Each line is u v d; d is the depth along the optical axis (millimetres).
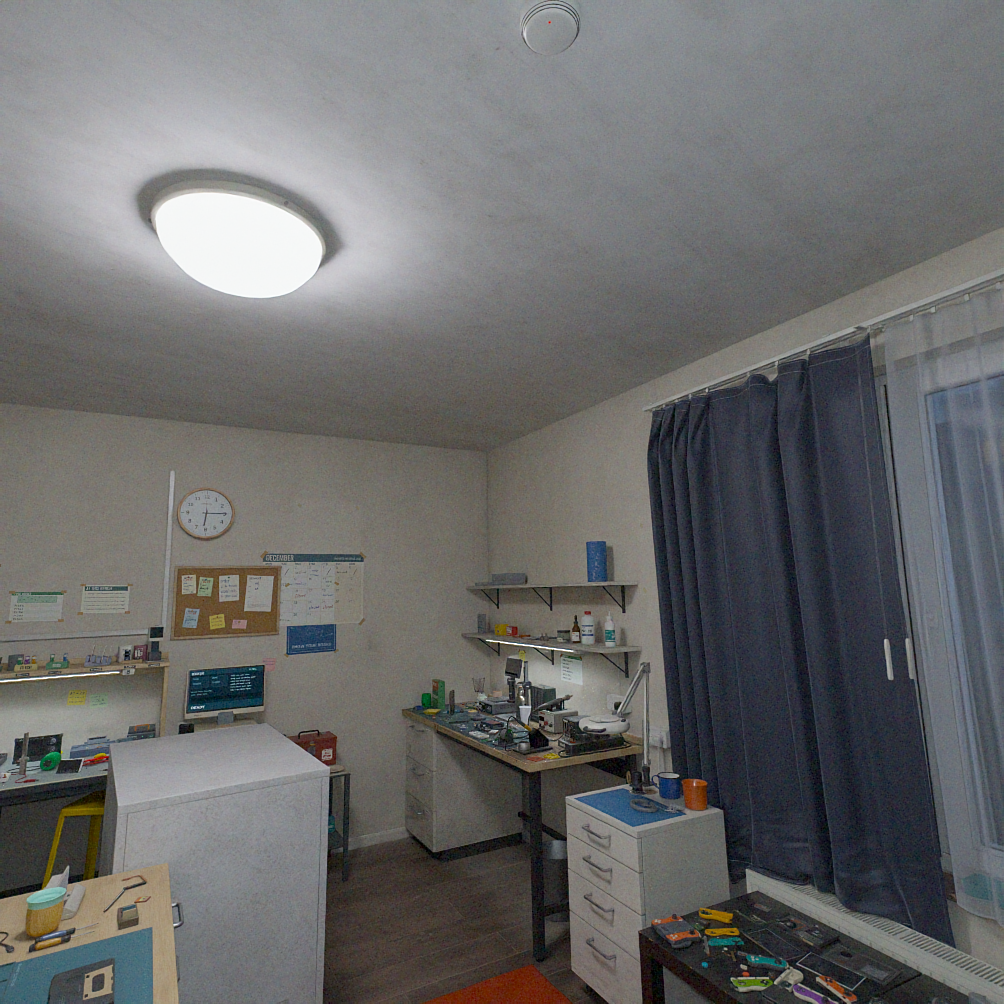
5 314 2345
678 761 2753
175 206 1625
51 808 3255
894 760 2011
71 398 3315
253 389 3207
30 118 1406
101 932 1551
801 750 2241
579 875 2487
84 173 1580
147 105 1367
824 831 2208
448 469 4558
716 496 2665
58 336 2539
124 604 3507
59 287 2146
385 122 1416
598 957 2361
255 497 3903
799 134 1486
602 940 2345
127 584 3527
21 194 1662
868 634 2077
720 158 1557
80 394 3252
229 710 3523
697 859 2320
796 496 2254
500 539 4470
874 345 2204
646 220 1805
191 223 1628
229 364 2859
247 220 1633
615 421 3411
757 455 2400
